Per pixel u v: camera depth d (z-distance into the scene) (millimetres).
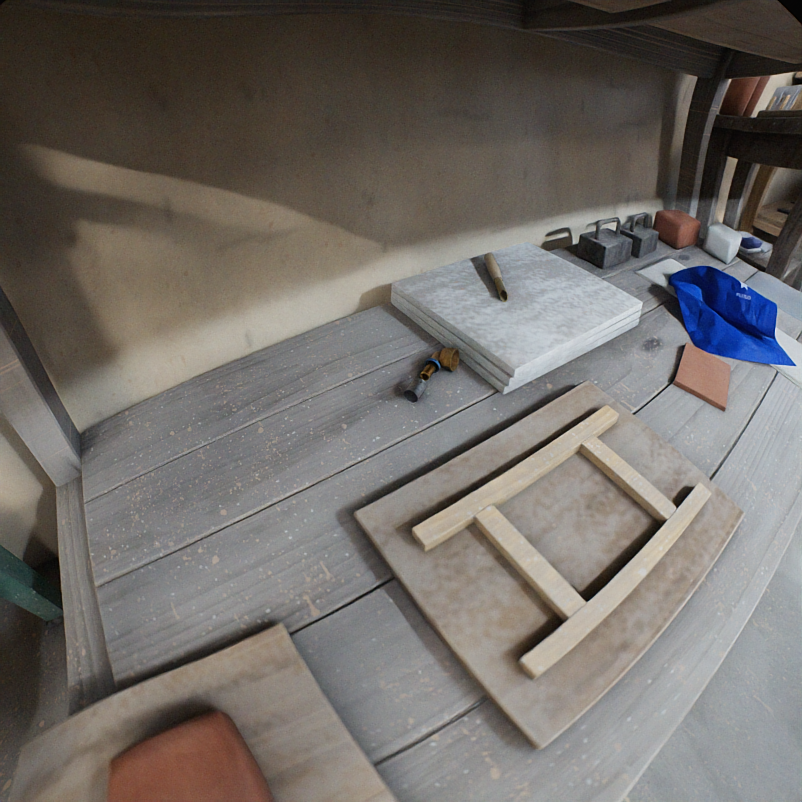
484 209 756
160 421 513
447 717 271
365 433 488
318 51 436
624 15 350
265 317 645
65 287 432
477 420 496
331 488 435
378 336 624
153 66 346
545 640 285
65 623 323
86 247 424
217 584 356
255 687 275
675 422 479
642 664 279
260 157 499
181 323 570
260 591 353
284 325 672
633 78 734
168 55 348
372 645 318
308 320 692
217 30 357
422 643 318
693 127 846
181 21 335
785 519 354
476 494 387
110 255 452
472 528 375
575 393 497
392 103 544
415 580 342
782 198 1929
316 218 599
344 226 632
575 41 513
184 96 387
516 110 654
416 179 648
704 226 1144
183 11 281
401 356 588
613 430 451
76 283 440
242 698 267
